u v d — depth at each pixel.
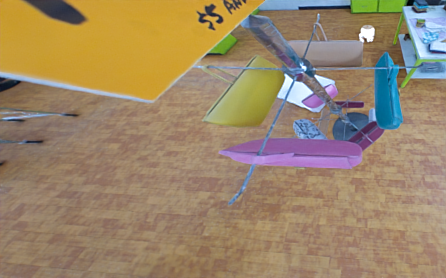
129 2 0.071
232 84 0.310
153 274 0.969
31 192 1.301
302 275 0.940
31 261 1.031
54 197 1.270
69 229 1.131
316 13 3.328
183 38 0.093
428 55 1.191
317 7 3.406
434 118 1.587
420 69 1.713
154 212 1.175
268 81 0.390
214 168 1.363
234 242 1.048
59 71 0.055
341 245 1.017
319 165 0.225
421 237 1.025
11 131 1.705
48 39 0.053
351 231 1.059
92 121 1.746
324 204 1.162
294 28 2.940
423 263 0.951
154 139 1.569
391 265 0.951
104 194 1.268
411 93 1.809
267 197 1.207
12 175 1.398
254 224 1.105
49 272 0.994
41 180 1.360
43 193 1.292
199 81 2.098
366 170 1.300
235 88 0.311
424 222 1.073
